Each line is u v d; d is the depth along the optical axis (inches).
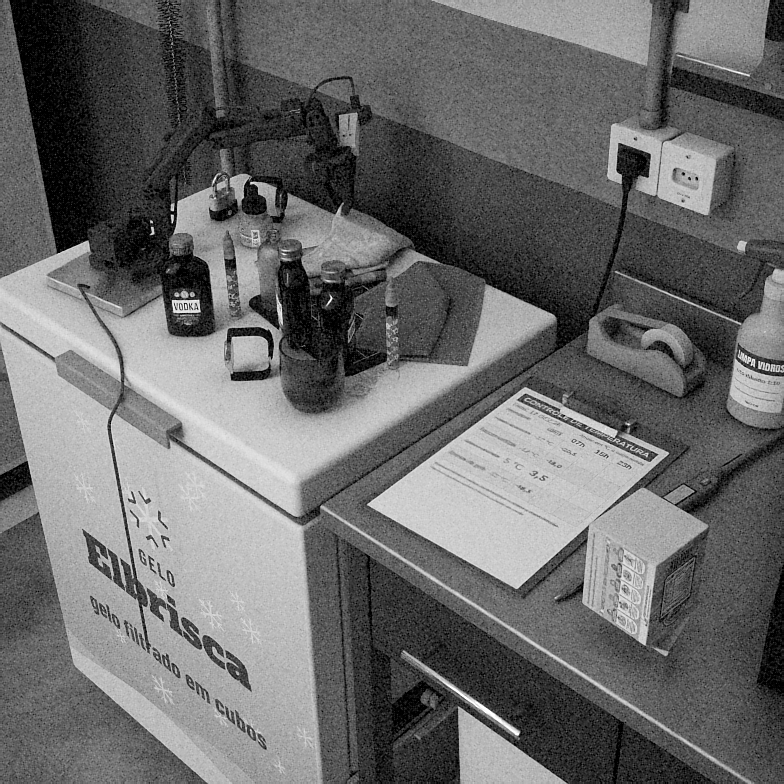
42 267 76.13
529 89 69.67
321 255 75.57
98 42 97.15
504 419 63.81
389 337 65.90
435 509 58.53
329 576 64.94
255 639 70.24
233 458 63.00
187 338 69.76
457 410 67.34
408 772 78.53
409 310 70.43
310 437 62.59
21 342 75.29
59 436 77.04
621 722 51.87
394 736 76.25
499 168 73.74
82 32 98.10
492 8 69.06
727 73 58.50
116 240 72.18
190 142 70.81
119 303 71.47
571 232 71.98
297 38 81.12
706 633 52.39
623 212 65.73
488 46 70.40
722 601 53.81
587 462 61.01
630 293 69.85
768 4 57.83
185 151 71.00
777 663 49.17
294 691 69.62
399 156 79.20
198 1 86.53
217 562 69.45
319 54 80.32
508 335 69.39
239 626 70.94
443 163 76.76
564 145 69.64
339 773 73.35
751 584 54.57
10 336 75.92
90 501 77.97
